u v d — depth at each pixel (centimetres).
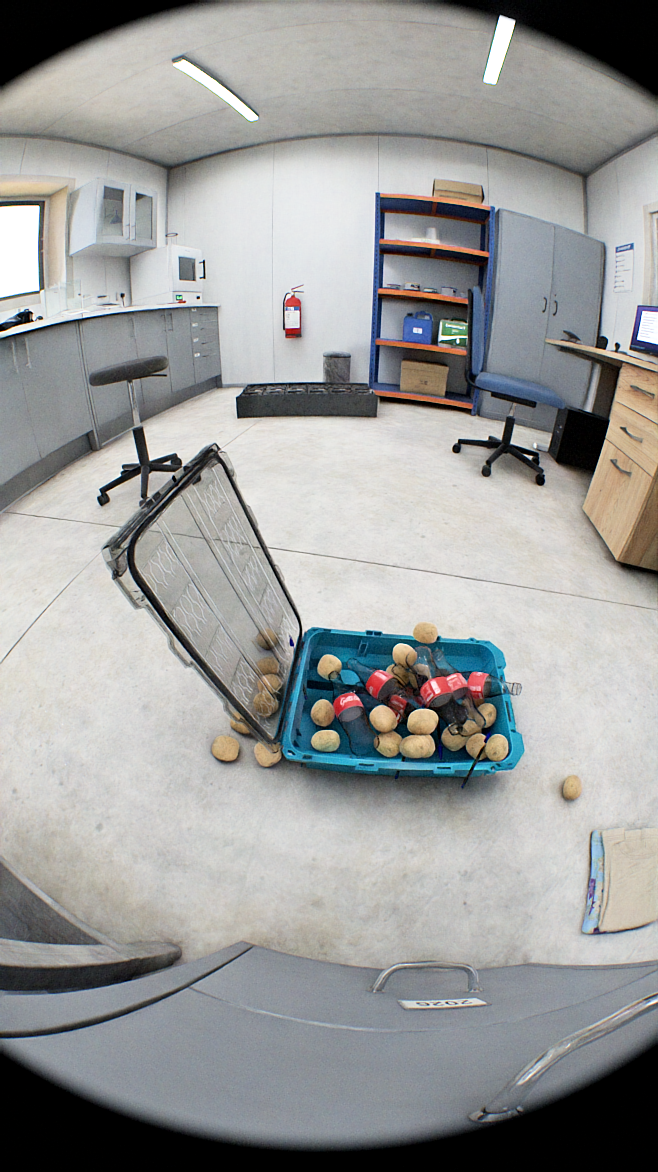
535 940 28.6
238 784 55.4
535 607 90.6
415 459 172.4
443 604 92.0
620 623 84.1
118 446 198.3
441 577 100.7
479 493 145.2
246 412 228.3
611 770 51.2
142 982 9.5
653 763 49.4
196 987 11.9
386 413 244.8
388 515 127.4
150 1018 5.7
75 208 120.0
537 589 97.0
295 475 153.3
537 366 219.6
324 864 44.7
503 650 79.3
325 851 46.5
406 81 61.2
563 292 174.9
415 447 187.0
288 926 35.9
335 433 201.7
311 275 250.9
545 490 153.6
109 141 94.3
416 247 199.5
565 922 29.6
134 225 161.6
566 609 89.7
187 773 56.1
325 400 225.4
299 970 23.9
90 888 35.1
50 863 36.3
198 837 46.9
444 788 54.6
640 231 88.8
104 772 53.6
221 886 40.5
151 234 185.8
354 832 49.1
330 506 131.7
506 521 127.3
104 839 43.2
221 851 45.4
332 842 47.7
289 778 56.9
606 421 161.4
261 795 54.1
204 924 34.7
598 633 81.7
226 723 65.1
